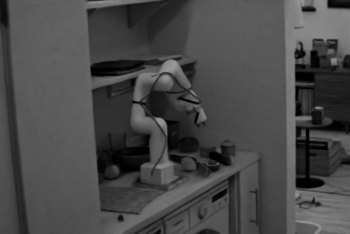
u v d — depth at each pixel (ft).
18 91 5.960
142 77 10.283
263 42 11.407
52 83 6.427
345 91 24.815
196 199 10.335
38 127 6.304
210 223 10.801
